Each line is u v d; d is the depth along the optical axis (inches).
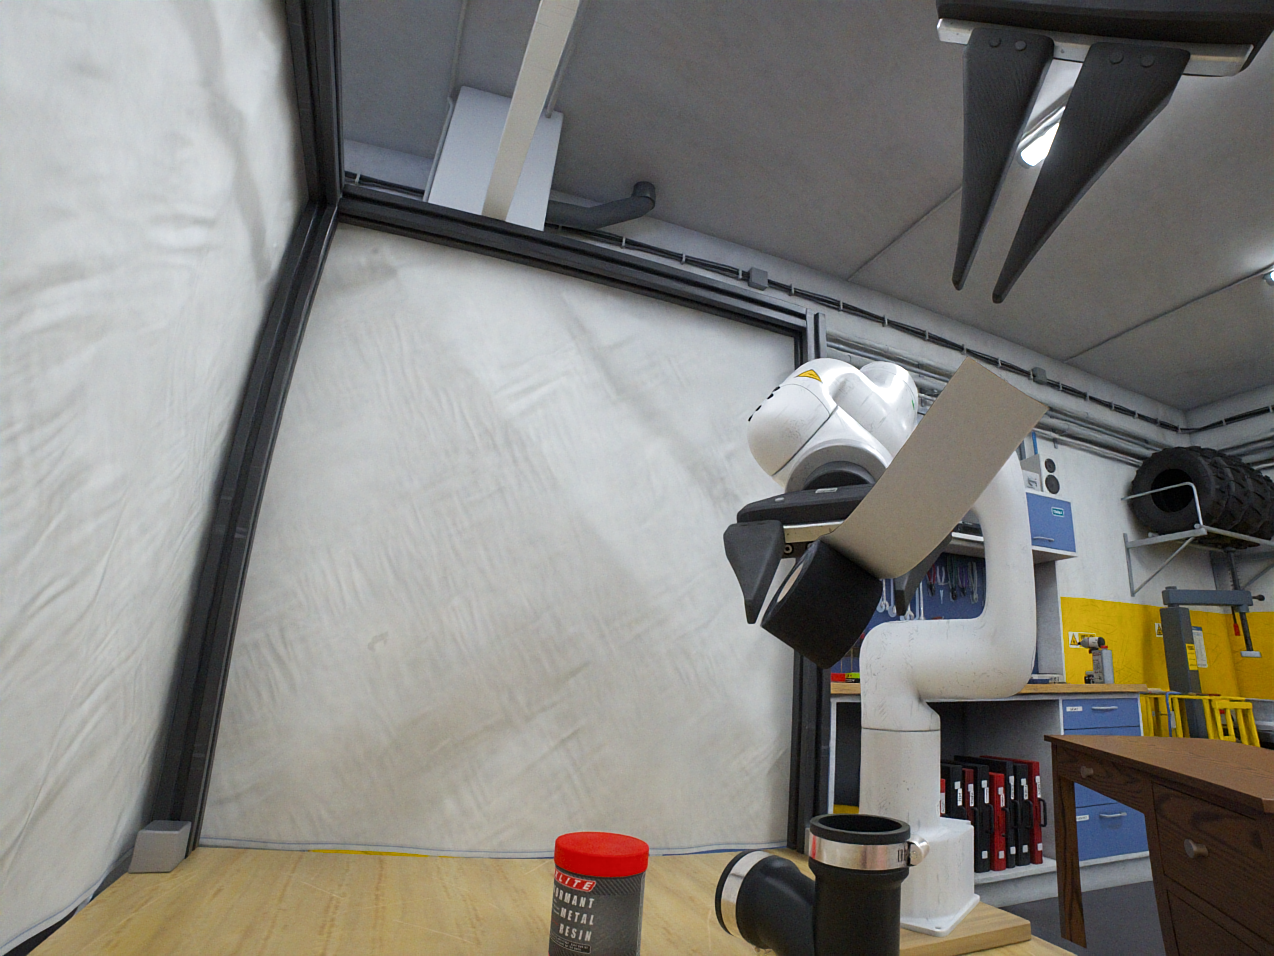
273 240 28.55
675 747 32.86
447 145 96.45
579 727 31.56
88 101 12.23
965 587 134.45
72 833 17.21
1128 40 8.53
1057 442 162.47
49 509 13.73
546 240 36.03
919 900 20.46
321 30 21.80
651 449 37.19
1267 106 89.61
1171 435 188.75
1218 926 41.26
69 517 14.76
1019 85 9.17
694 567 36.02
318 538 29.11
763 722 35.02
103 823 18.80
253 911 18.76
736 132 108.51
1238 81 86.17
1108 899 96.71
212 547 25.71
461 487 32.49
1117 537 163.30
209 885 20.25
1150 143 98.13
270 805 25.26
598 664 32.86
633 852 18.49
